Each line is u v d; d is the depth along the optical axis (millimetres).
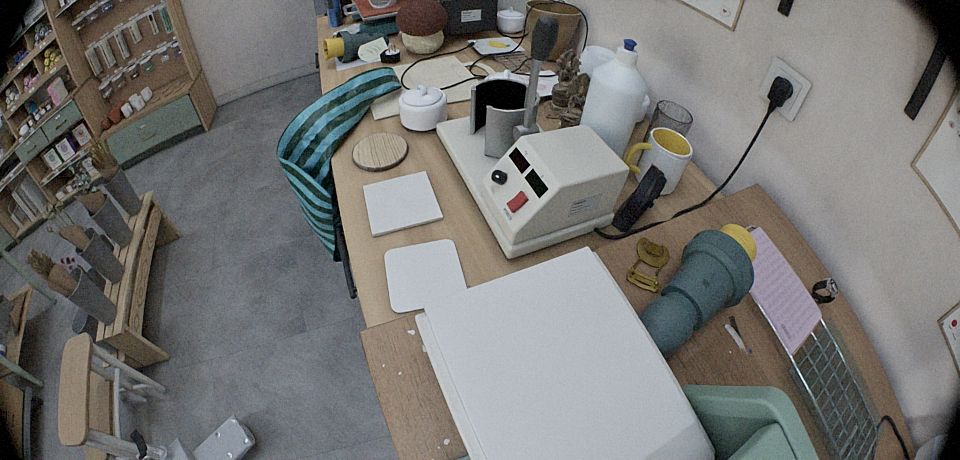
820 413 250
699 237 337
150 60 1647
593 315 275
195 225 1528
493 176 466
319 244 1482
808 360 312
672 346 292
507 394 236
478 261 494
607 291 288
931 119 156
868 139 280
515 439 217
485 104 590
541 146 453
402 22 782
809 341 328
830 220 389
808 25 305
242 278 1356
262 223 1546
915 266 229
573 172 425
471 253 501
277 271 1389
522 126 499
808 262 409
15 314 695
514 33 1026
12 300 788
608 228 537
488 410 229
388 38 905
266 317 1257
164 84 1862
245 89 2308
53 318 1042
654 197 470
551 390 238
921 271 218
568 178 418
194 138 2027
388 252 492
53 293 1141
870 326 322
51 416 704
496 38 940
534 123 506
